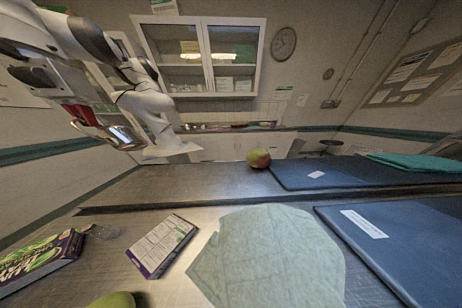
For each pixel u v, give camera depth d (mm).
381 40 1172
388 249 152
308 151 2351
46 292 131
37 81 217
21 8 188
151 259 142
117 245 178
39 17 207
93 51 268
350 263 151
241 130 1298
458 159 971
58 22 228
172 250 151
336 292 117
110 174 1396
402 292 118
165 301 123
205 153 1559
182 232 175
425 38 1081
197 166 461
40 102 904
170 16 819
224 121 1727
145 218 225
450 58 964
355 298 122
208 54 981
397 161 381
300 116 1753
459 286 119
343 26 1082
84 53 271
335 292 116
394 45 1207
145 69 514
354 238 167
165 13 853
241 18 846
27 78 213
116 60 302
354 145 1757
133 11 943
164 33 880
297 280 132
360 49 1214
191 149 631
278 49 1142
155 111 502
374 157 443
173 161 676
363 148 1642
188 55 981
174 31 876
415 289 117
